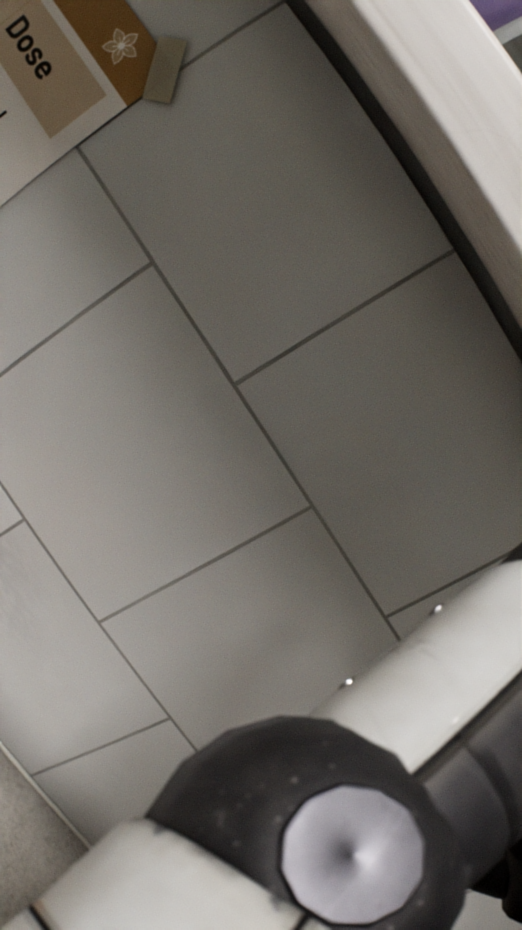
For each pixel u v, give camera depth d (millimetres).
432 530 435
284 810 63
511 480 419
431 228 390
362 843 63
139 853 63
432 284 398
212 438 442
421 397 415
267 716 488
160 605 478
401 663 80
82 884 62
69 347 441
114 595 482
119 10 381
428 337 406
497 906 507
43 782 540
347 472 434
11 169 416
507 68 150
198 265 416
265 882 60
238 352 426
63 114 402
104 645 494
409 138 310
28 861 492
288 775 66
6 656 511
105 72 392
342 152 386
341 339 414
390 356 412
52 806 542
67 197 417
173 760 511
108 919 56
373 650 462
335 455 432
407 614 451
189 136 397
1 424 463
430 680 77
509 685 76
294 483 441
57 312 437
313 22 374
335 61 379
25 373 451
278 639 470
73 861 528
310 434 431
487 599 85
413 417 419
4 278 437
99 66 392
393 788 66
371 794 65
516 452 414
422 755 71
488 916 512
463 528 431
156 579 473
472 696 75
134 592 478
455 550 435
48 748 529
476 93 153
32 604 495
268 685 481
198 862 60
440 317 402
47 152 410
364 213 393
